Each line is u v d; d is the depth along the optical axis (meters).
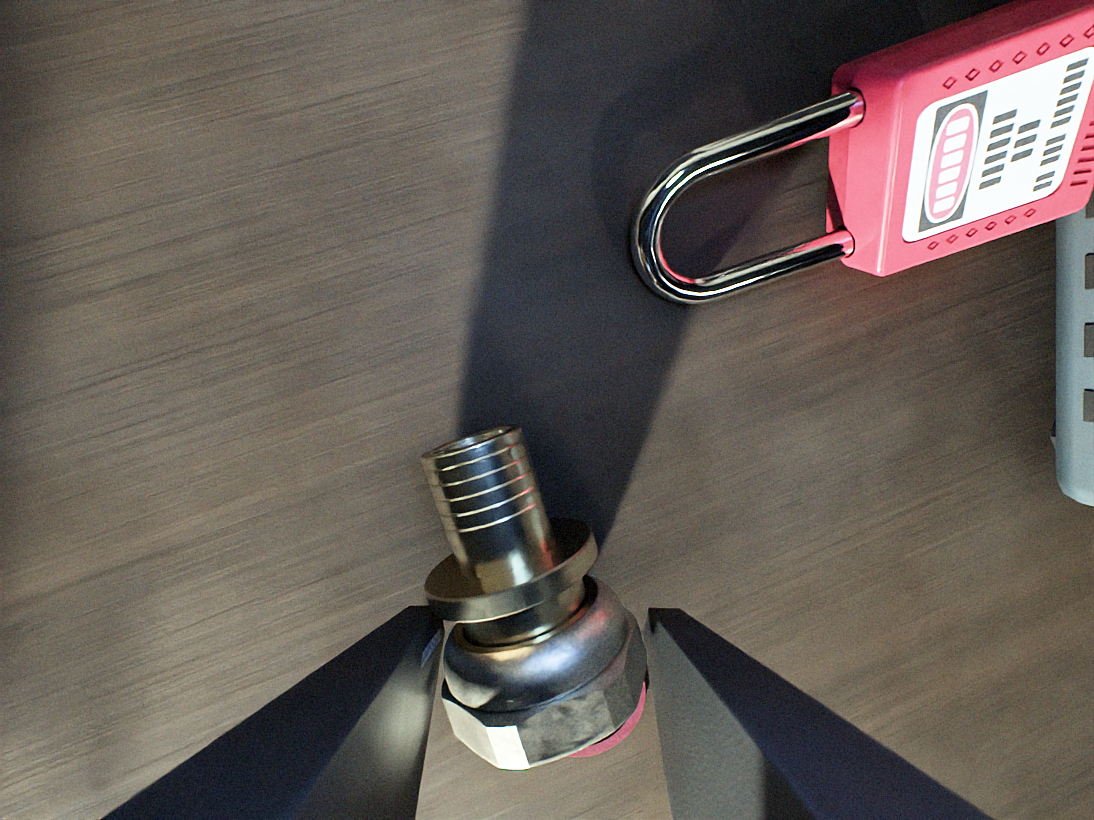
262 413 0.106
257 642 0.112
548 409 0.117
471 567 0.094
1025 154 0.097
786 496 0.132
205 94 0.096
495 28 0.104
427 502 0.115
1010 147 0.096
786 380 0.128
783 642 0.139
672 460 0.125
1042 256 0.137
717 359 0.123
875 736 0.150
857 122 0.097
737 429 0.127
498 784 0.129
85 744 0.109
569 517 0.122
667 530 0.127
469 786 0.127
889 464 0.137
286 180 0.100
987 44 0.086
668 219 0.116
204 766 0.050
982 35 0.088
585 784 0.134
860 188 0.103
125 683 0.108
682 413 0.124
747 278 0.113
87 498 0.102
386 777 0.071
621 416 0.121
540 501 0.098
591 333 0.116
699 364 0.123
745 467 0.129
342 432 0.109
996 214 0.104
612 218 0.114
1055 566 0.154
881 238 0.104
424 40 0.101
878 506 0.138
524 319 0.113
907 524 0.141
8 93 0.090
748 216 0.119
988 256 0.133
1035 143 0.096
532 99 0.107
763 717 0.061
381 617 0.117
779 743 0.055
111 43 0.092
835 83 0.102
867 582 0.141
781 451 0.130
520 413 0.116
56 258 0.095
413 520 0.115
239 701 0.113
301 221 0.102
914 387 0.135
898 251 0.106
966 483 0.143
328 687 0.068
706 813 0.071
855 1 0.117
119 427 0.101
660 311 0.119
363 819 0.062
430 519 0.116
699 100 0.113
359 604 0.115
